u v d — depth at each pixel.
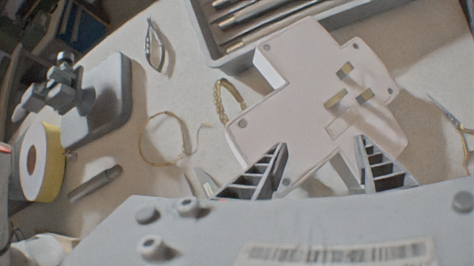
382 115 0.160
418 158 0.173
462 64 0.170
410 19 0.202
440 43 0.184
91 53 0.366
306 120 0.156
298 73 0.163
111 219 0.059
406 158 0.178
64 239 0.264
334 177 0.197
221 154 0.236
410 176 0.067
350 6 0.188
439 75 0.180
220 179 0.230
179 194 0.240
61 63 0.268
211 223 0.051
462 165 0.151
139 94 0.293
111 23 1.868
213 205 0.058
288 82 0.161
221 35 0.268
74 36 1.259
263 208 0.052
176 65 0.284
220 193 0.092
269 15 0.255
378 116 0.159
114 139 0.289
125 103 0.275
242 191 0.093
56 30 1.127
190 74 0.273
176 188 0.243
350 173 0.154
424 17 0.196
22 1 1.210
